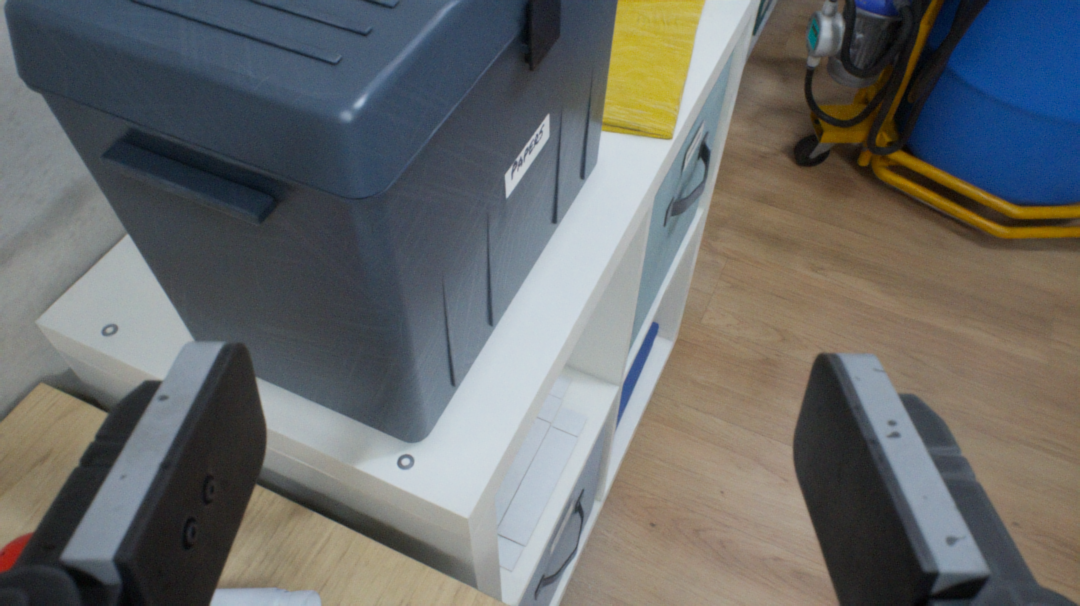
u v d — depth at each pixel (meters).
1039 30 1.434
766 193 1.851
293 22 0.390
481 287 0.579
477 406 0.612
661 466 1.430
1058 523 1.375
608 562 1.323
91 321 0.655
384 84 0.366
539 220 0.656
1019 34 1.461
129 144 0.431
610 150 0.789
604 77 0.683
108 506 0.085
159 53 0.376
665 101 0.828
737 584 1.304
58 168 0.646
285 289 0.484
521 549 0.928
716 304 1.653
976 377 1.553
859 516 0.097
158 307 0.665
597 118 0.710
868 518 0.094
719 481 1.414
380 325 0.467
